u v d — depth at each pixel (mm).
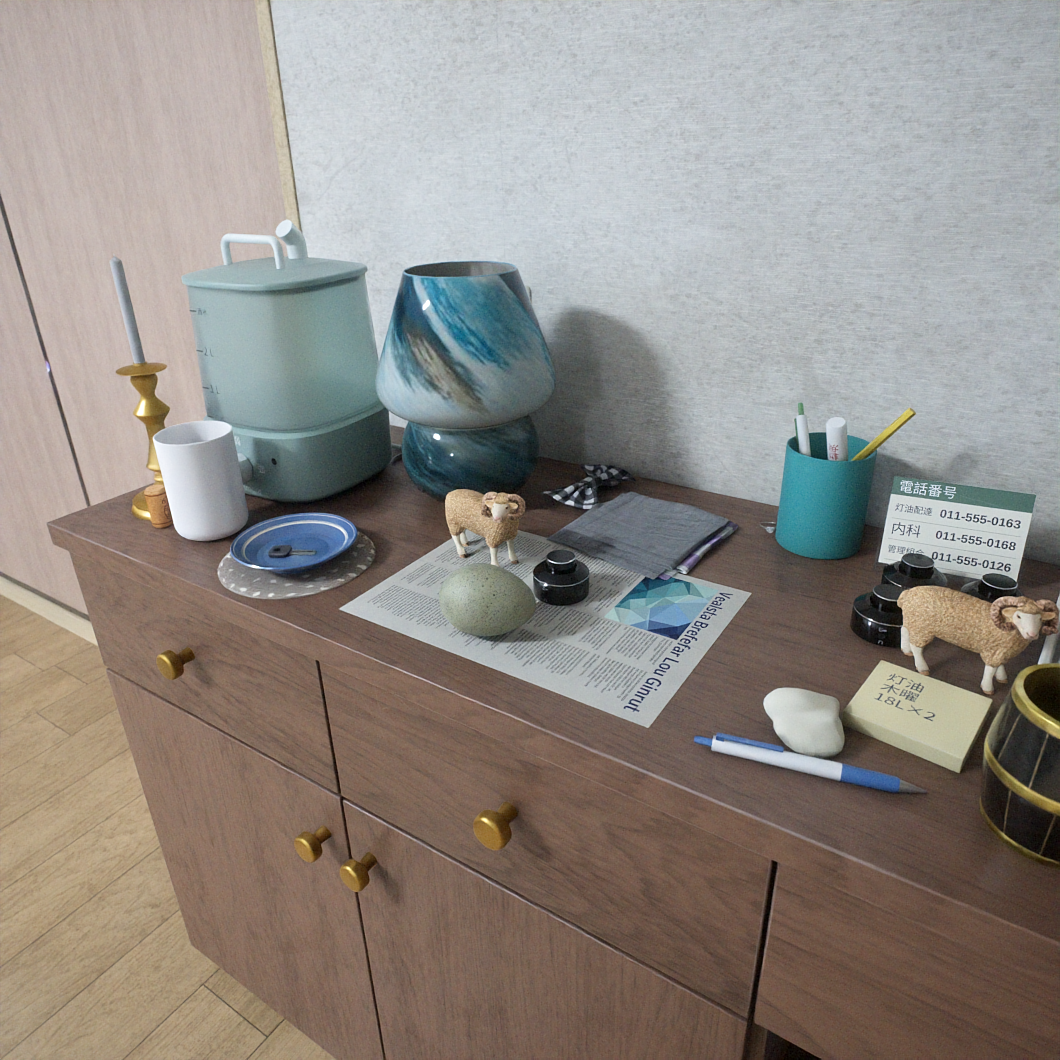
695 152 785
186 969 1251
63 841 1491
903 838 453
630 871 562
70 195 1427
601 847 570
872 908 457
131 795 1593
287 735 767
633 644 633
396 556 780
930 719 526
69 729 1781
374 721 672
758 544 783
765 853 475
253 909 984
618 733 539
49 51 1307
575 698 574
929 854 442
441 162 951
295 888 891
